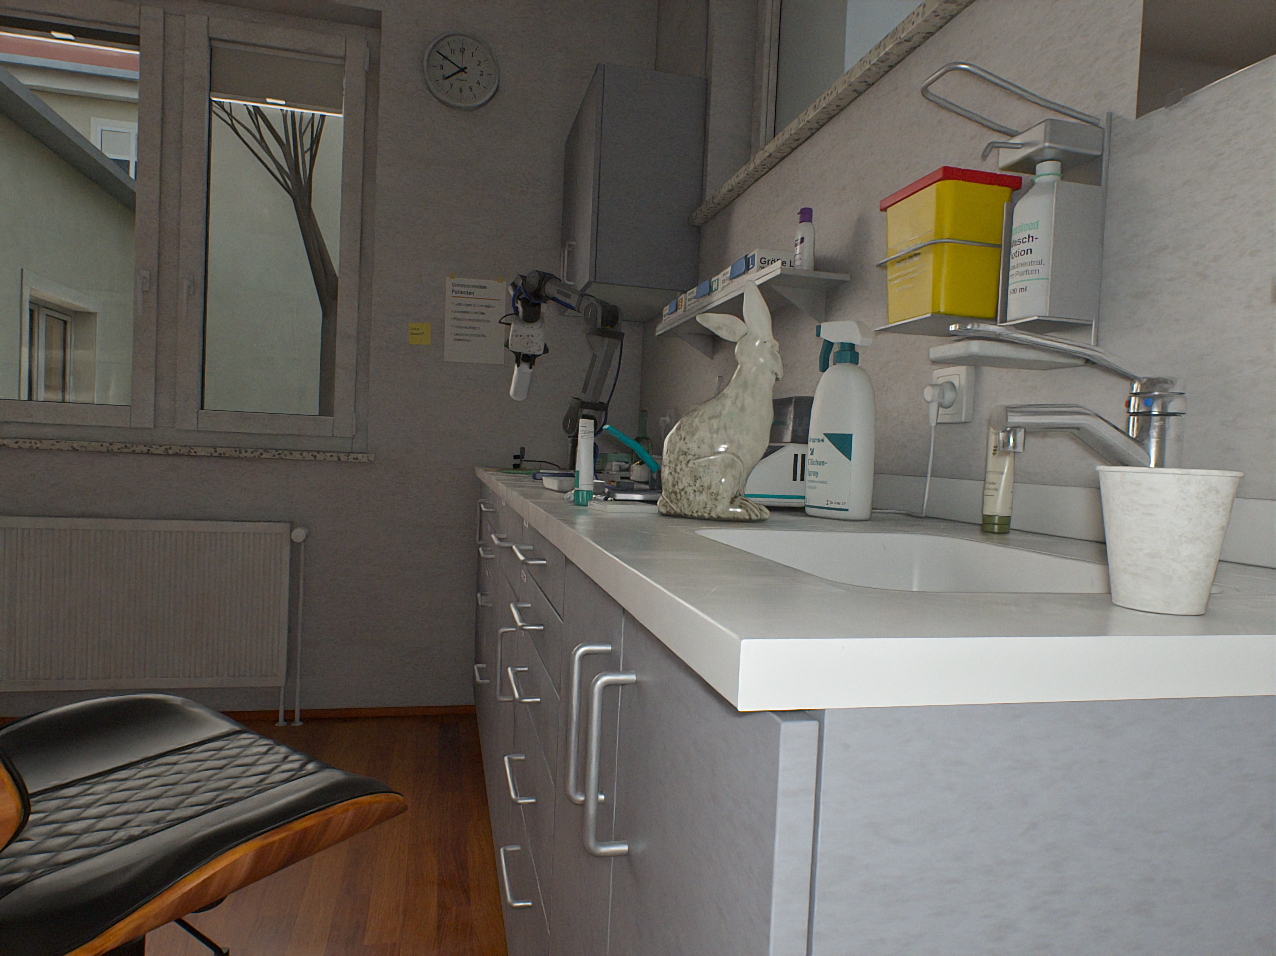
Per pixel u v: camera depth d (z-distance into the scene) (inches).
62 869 35.31
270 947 61.82
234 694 110.68
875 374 55.80
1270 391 29.13
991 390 43.95
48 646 101.96
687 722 18.77
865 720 14.01
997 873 14.77
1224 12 31.16
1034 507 39.56
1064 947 15.18
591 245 92.76
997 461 38.52
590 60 117.89
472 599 117.46
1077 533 36.84
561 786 36.12
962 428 46.27
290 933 63.68
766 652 13.53
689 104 94.57
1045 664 14.80
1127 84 35.82
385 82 111.61
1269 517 28.36
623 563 22.11
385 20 111.26
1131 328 35.13
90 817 39.96
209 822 39.12
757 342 38.18
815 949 13.99
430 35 112.68
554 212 117.68
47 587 101.64
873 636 14.13
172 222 110.95
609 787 26.57
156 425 111.62
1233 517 29.64
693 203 95.21
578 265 100.38
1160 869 15.61
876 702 14.04
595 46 117.96
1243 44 30.36
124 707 49.94
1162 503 17.51
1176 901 15.73
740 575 20.72
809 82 82.16
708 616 15.23
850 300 59.64
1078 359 36.60
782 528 35.47
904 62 53.66
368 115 116.09
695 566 22.01
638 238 93.89
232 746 48.60
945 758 14.41
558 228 117.91
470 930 65.16
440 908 68.05
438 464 115.51
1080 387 37.82
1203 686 15.65
